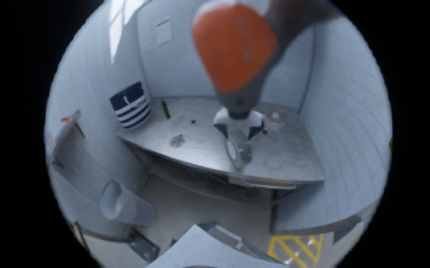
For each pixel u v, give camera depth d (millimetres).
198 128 624
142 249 421
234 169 414
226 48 87
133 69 732
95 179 417
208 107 820
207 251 166
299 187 450
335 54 162
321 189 328
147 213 729
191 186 1035
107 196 481
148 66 828
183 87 954
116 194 610
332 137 329
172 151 496
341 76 189
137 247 413
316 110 500
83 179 261
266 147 490
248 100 167
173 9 351
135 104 599
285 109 789
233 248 175
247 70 113
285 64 559
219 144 521
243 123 265
